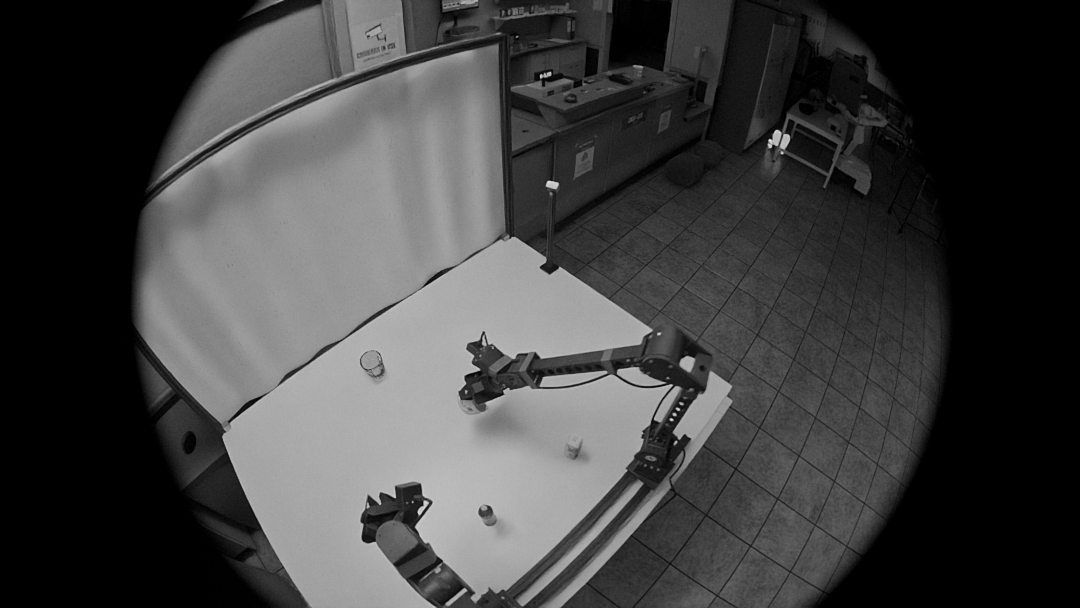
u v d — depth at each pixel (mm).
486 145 1469
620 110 2842
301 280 1186
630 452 1184
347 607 801
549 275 1694
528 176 2565
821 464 1895
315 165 1023
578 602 1496
